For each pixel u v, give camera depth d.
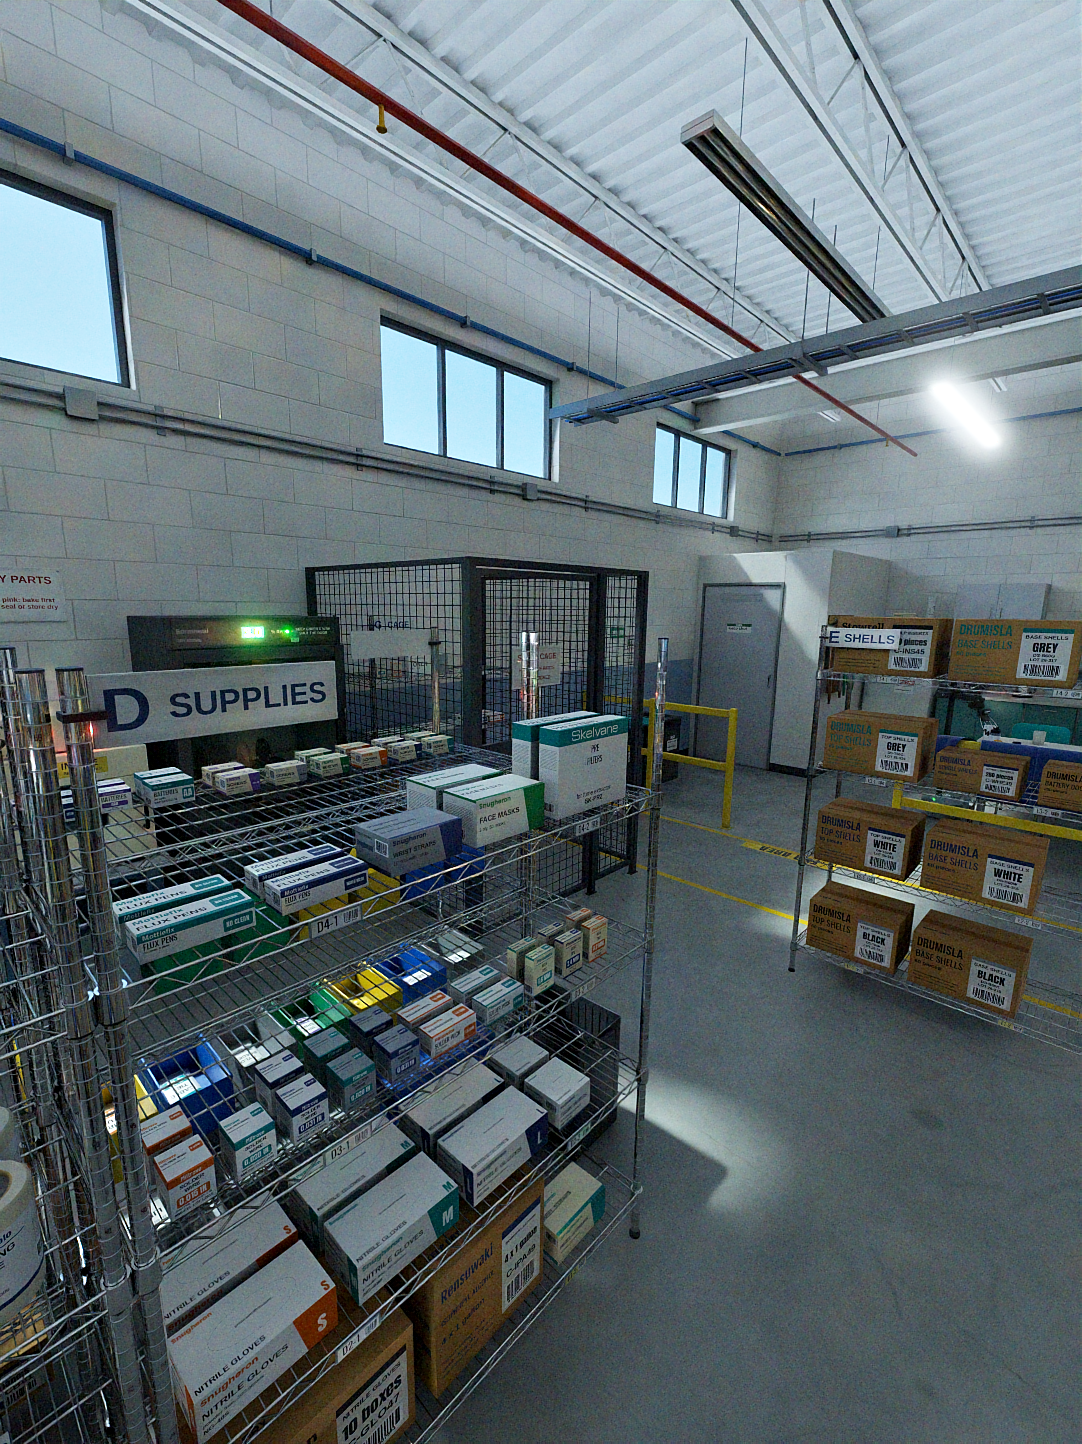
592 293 5.647
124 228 3.188
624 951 3.443
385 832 1.117
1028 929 3.731
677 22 3.089
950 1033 2.805
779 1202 1.997
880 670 2.824
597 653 3.821
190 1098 1.502
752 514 8.370
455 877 2.018
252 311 3.666
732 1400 1.496
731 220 4.641
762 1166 2.125
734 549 8.151
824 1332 1.639
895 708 7.516
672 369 6.659
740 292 5.652
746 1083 2.496
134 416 3.327
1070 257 5.038
